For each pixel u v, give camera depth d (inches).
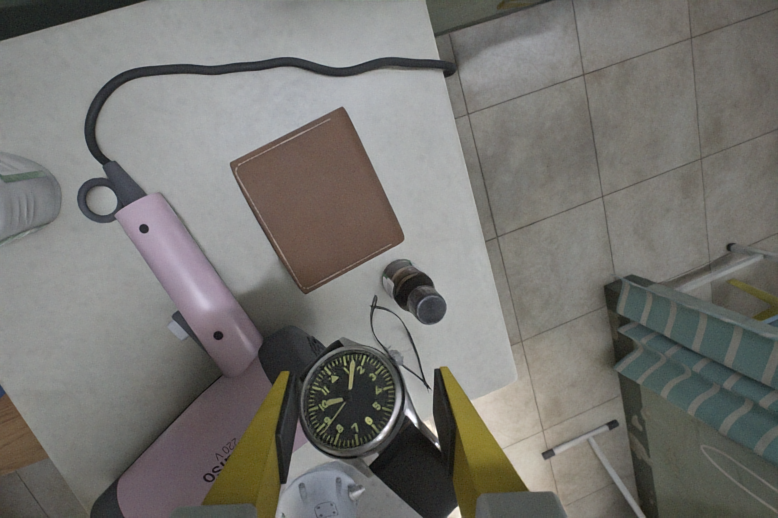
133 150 12.39
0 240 9.73
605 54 56.41
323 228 13.40
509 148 56.59
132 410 14.15
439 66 13.31
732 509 56.06
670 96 59.93
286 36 12.56
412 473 5.99
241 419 11.99
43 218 11.32
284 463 5.65
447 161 14.49
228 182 13.15
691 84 60.20
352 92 13.32
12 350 12.94
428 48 13.50
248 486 4.68
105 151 12.25
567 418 69.55
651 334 54.47
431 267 15.27
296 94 12.98
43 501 54.15
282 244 13.24
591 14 54.75
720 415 46.13
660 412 62.97
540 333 64.59
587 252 62.99
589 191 60.68
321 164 12.94
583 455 72.20
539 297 63.01
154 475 12.33
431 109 13.97
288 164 12.73
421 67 13.13
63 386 13.50
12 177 10.10
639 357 58.25
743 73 61.61
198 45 12.13
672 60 58.71
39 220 11.14
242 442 5.27
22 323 12.83
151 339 13.75
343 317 14.99
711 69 60.34
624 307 56.06
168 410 14.42
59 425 13.76
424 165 14.35
